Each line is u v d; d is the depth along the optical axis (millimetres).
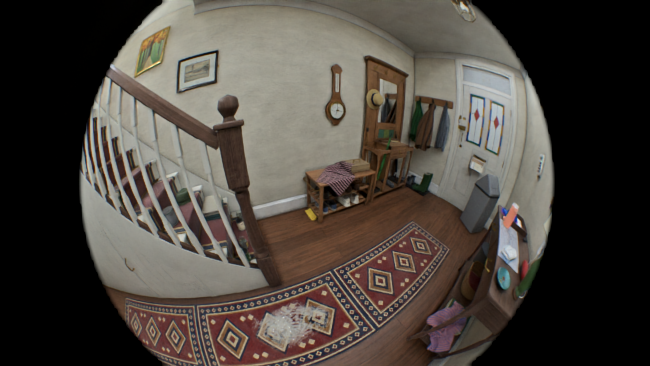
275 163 1568
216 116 1083
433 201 2032
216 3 390
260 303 842
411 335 518
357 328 678
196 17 403
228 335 529
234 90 1058
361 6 769
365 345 545
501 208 508
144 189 651
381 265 1164
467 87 1118
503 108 651
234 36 771
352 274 1111
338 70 1369
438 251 1173
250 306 802
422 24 725
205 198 1223
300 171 1751
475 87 982
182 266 575
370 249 1345
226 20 616
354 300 892
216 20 561
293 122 1466
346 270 1152
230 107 437
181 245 547
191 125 399
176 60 589
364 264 1195
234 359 359
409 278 986
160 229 606
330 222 1725
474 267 656
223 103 418
